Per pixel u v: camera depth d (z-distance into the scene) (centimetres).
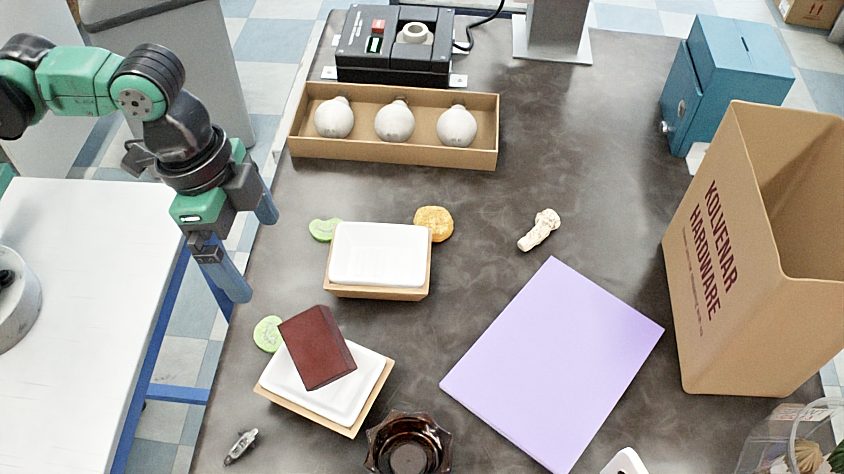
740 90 80.9
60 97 38.3
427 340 73.4
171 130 40.1
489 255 80.8
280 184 86.8
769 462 61.6
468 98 94.3
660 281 79.2
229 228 45.9
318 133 89.3
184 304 172.8
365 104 96.4
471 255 80.7
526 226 83.7
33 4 159.1
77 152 192.0
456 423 67.6
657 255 81.6
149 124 39.9
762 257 54.0
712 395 70.0
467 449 65.9
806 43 260.9
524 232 83.1
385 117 87.0
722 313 61.7
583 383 69.6
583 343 72.6
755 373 64.9
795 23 269.3
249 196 45.5
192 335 167.2
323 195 85.8
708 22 84.5
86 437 62.0
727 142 63.2
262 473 63.5
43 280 73.2
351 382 67.4
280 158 90.3
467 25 109.5
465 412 68.3
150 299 72.2
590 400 68.4
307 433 66.3
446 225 81.0
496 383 69.4
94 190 82.0
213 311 171.9
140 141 44.5
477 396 68.4
